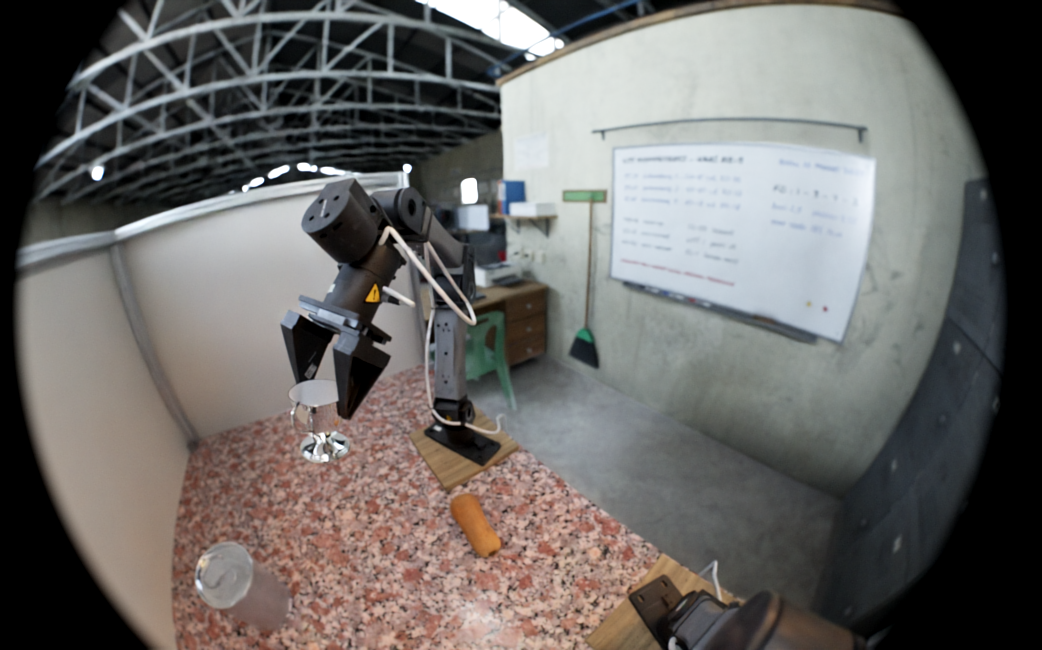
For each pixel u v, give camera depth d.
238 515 0.385
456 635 0.267
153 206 6.933
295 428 0.220
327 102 7.824
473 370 1.767
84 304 0.192
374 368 0.304
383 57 5.235
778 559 0.724
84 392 0.158
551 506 0.500
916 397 0.454
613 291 1.991
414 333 0.983
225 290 0.565
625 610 0.280
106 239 0.257
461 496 0.474
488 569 0.380
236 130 7.235
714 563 0.311
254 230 0.582
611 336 2.104
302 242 0.678
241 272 0.586
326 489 0.509
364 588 0.322
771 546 0.802
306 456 0.262
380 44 4.772
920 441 0.334
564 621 0.287
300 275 0.697
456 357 0.574
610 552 0.393
